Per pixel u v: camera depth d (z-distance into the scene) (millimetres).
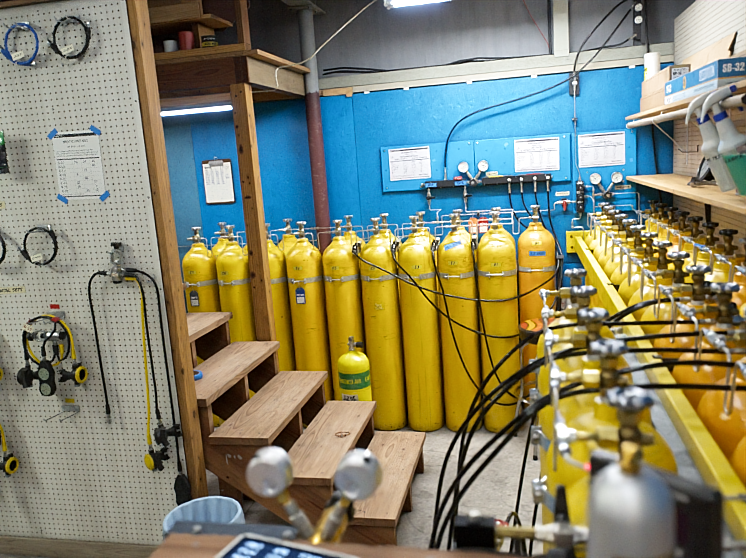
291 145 4666
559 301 4415
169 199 2754
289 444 3374
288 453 3144
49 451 3037
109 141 2683
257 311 3808
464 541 912
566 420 1414
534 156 4308
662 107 3031
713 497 637
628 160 4192
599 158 4223
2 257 2829
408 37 4515
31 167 2782
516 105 4293
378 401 4269
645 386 1319
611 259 3011
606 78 4149
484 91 4320
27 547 3148
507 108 4309
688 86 2603
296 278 4228
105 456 2975
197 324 3574
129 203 2716
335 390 4350
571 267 4408
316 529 1002
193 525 1044
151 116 2641
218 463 3008
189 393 2866
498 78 4288
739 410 1344
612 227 3328
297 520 978
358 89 4493
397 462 3365
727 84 2228
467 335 4070
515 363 4069
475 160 4395
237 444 2936
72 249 2814
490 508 3277
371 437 3716
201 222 4925
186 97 3662
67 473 3038
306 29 4371
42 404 2997
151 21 3602
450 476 3632
